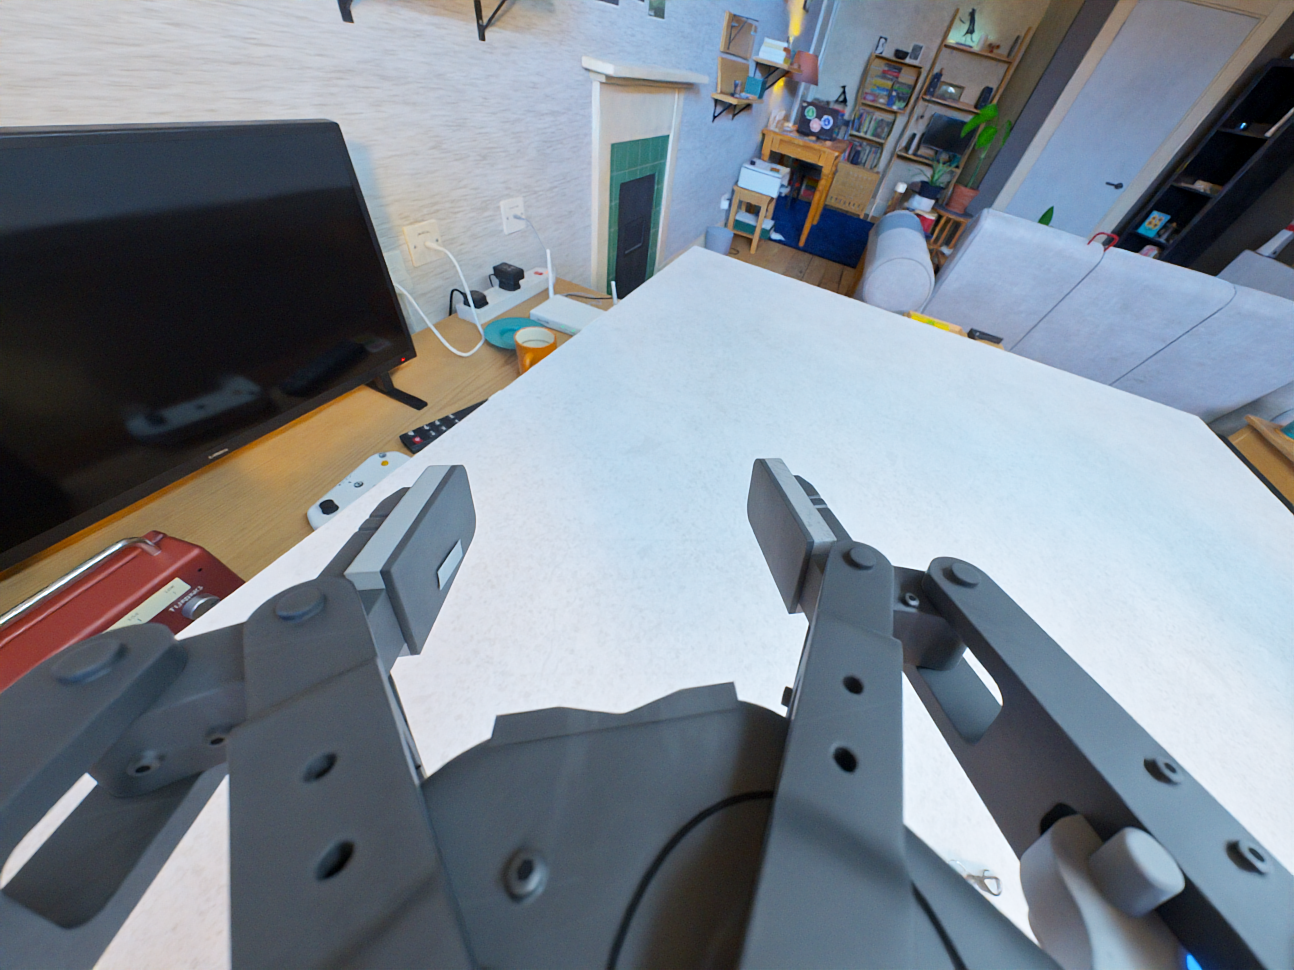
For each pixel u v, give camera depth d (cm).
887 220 214.5
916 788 31.1
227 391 55.7
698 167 231.8
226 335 53.3
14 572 48.4
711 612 37.6
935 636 7.7
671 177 197.9
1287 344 142.9
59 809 22.4
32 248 38.2
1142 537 57.8
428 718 28.3
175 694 5.2
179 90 53.7
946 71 426.6
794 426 59.9
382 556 7.0
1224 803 34.8
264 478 62.7
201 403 53.6
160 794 5.4
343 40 67.2
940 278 170.9
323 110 68.1
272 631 5.6
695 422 56.1
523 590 35.7
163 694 5.2
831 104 458.9
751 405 61.4
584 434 50.3
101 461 47.4
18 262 37.8
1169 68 298.9
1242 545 61.2
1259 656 46.8
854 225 452.2
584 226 149.8
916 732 33.9
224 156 47.1
